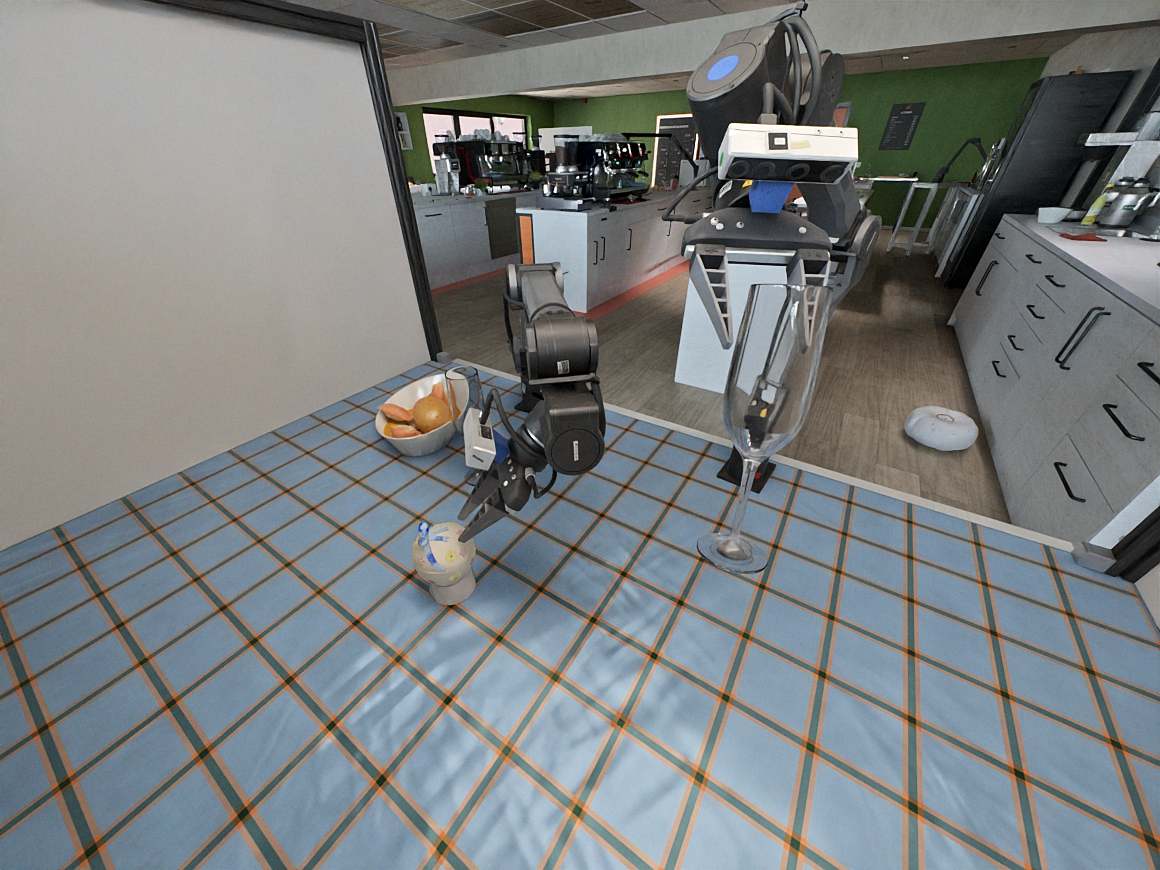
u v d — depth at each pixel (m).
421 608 0.556
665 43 4.670
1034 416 1.799
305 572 0.607
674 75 4.923
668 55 4.708
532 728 0.438
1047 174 4.000
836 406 2.614
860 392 2.762
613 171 4.313
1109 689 0.462
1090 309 1.613
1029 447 1.750
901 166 7.941
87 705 0.462
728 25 4.315
